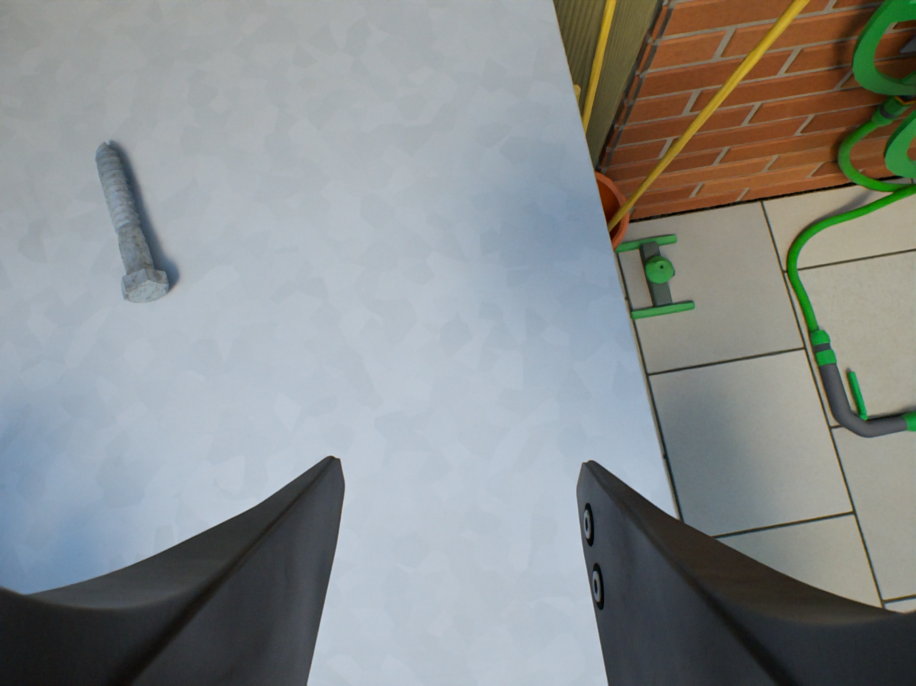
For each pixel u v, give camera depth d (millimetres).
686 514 1231
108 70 456
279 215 429
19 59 459
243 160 438
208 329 413
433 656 368
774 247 1348
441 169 434
